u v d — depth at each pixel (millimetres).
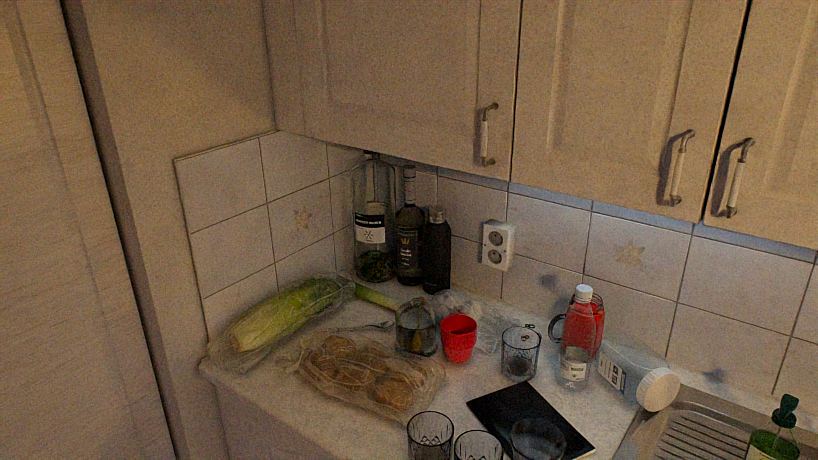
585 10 795
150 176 1085
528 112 901
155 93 1053
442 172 1465
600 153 855
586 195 890
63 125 996
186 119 1117
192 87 1110
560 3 813
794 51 668
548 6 824
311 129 1222
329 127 1187
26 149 959
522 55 874
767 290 1087
